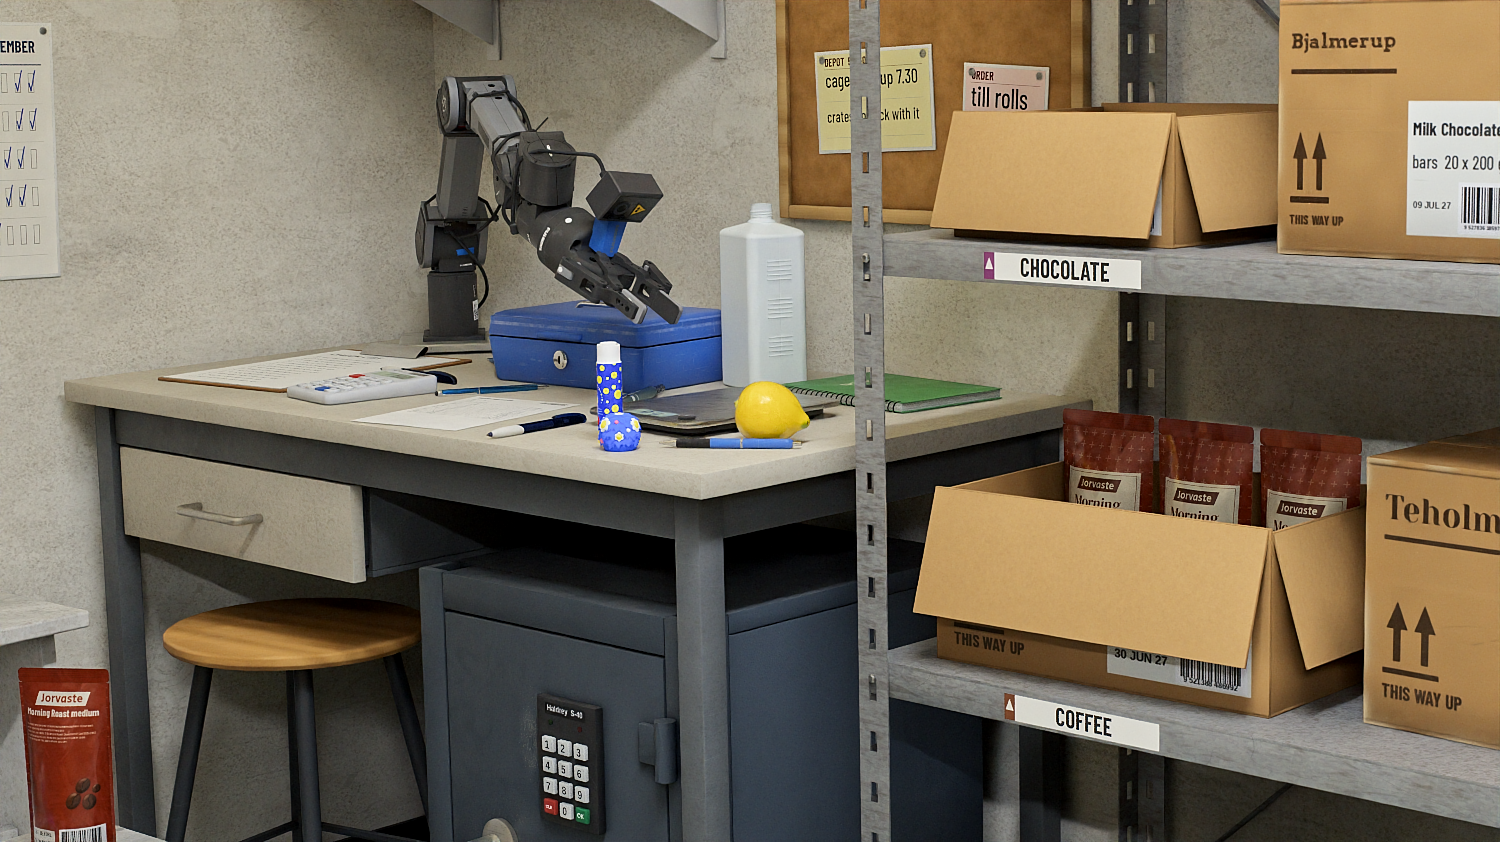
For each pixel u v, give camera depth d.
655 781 2.541
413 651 3.617
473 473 2.677
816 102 3.051
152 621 3.307
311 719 2.965
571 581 2.708
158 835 3.343
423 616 2.802
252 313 3.374
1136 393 2.762
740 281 2.921
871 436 2.465
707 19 3.144
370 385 2.935
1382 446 2.591
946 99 2.913
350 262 3.479
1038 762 2.863
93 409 3.218
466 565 2.819
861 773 2.498
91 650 3.247
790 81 3.076
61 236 3.165
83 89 3.168
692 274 3.249
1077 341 2.841
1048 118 2.304
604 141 3.332
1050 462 2.821
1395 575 2.169
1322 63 2.105
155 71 3.238
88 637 3.242
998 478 2.512
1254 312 2.677
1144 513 2.290
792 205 3.091
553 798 2.667
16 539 3.158
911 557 2.792
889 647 2.721
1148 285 2.197
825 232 3.082
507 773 2.734
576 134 3.367
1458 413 2.528
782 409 2.528
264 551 2.961
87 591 3.235
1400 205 2.074
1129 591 2.283
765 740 2.597
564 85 3.372
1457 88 2.028
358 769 3.567
